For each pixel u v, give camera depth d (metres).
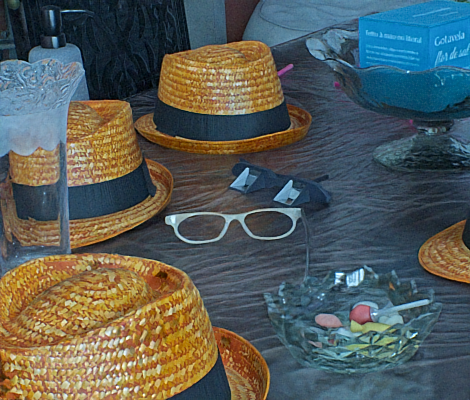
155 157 1.534
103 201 1.271
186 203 1.351
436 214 1.273
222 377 0.869
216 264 1.168
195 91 1.554
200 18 4.812
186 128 1.568
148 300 0.847
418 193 1.343
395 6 4.524
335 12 4.651
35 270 0.878
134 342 0.786
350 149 1.523
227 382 0.883
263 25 4.578
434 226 1.238
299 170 1.449
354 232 1.234
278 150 1.536
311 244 1.207
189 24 4.852
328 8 4.667
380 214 1.282
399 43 1.375
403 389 0.904
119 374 0.782
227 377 0.921
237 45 1.664
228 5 4.863
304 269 1.144
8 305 0.845
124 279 0.845
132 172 1.308
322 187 1.320
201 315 0.849
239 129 1.547
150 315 0.796
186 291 0.828
